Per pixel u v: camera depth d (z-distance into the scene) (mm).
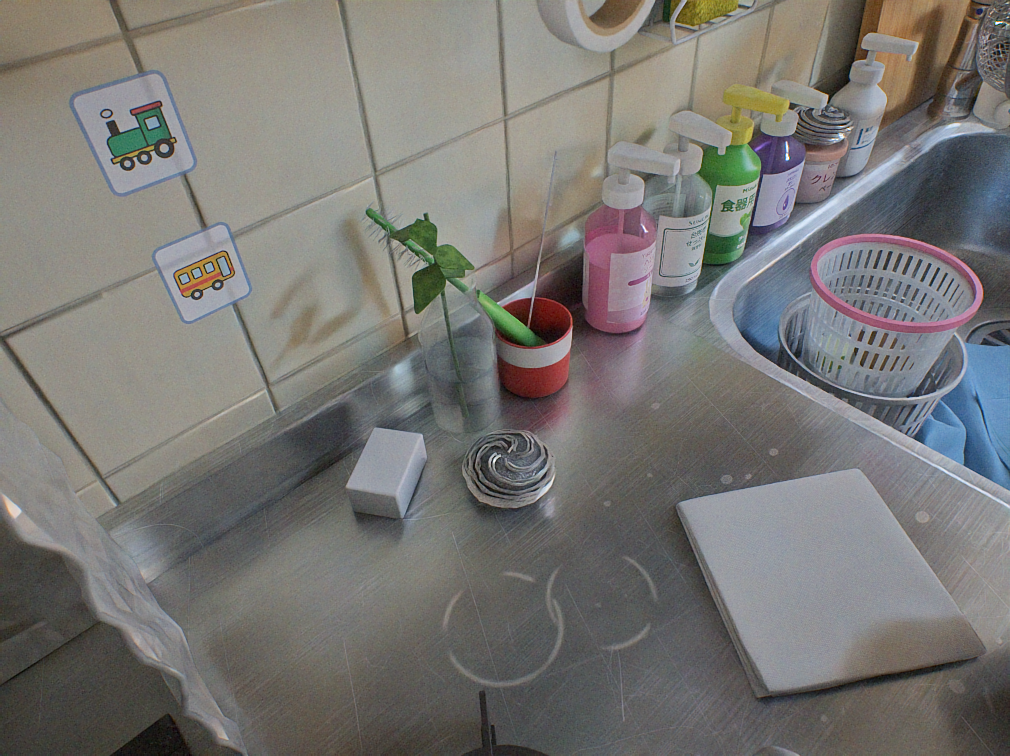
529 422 578
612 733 400
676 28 577
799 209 794
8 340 374
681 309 675
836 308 627
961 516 492
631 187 571
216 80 381
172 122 375
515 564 483
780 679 406
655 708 409
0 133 327
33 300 372
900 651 417
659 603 456
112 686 435
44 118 336
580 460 546
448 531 505
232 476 499
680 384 601
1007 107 689
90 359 409
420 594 470
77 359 404
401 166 492
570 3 205
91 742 411
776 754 293
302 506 528
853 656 415
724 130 570
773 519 490
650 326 659
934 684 411
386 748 400
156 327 427
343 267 501
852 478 509
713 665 425
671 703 410
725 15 591
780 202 737
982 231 989
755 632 431
